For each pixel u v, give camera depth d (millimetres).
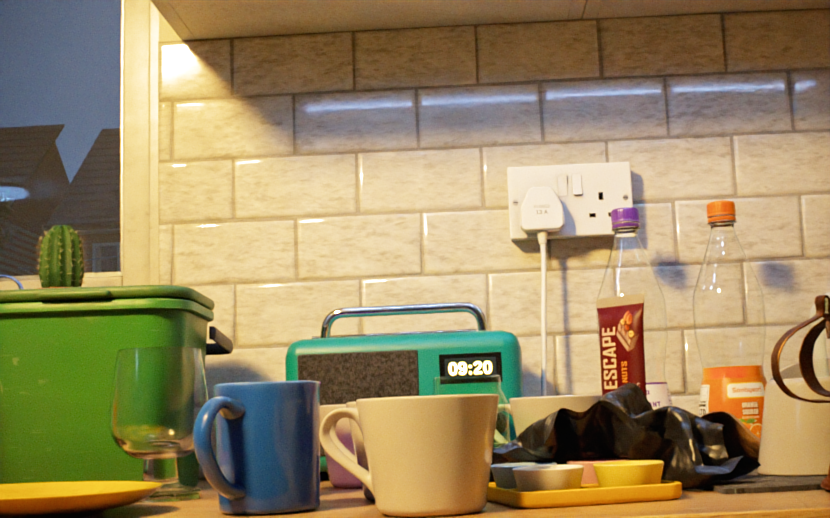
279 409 811
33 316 1079
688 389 1307
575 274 1331
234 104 1380
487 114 1364
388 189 1356
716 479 856
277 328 1338
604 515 706
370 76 1377
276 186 1362
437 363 1197
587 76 1366
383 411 748
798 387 930
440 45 1378
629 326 969
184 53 1392
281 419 810
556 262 1334
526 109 1363
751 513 688
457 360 1194
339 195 1358
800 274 1319
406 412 740
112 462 1068
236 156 1372
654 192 1341
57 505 782
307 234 1352
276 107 1376
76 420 1071
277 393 812
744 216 1332
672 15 1373
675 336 1315
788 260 1324
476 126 1362
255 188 1363
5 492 930
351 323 1335
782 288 1318
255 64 1386
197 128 1377
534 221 1292
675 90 1357
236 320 1343
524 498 773
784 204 1331
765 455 944
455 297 1333
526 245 1339
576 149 1353
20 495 931
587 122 1356
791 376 1241
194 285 1352
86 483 955
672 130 1350
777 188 1335
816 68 1355
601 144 1352
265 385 811
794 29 1362
